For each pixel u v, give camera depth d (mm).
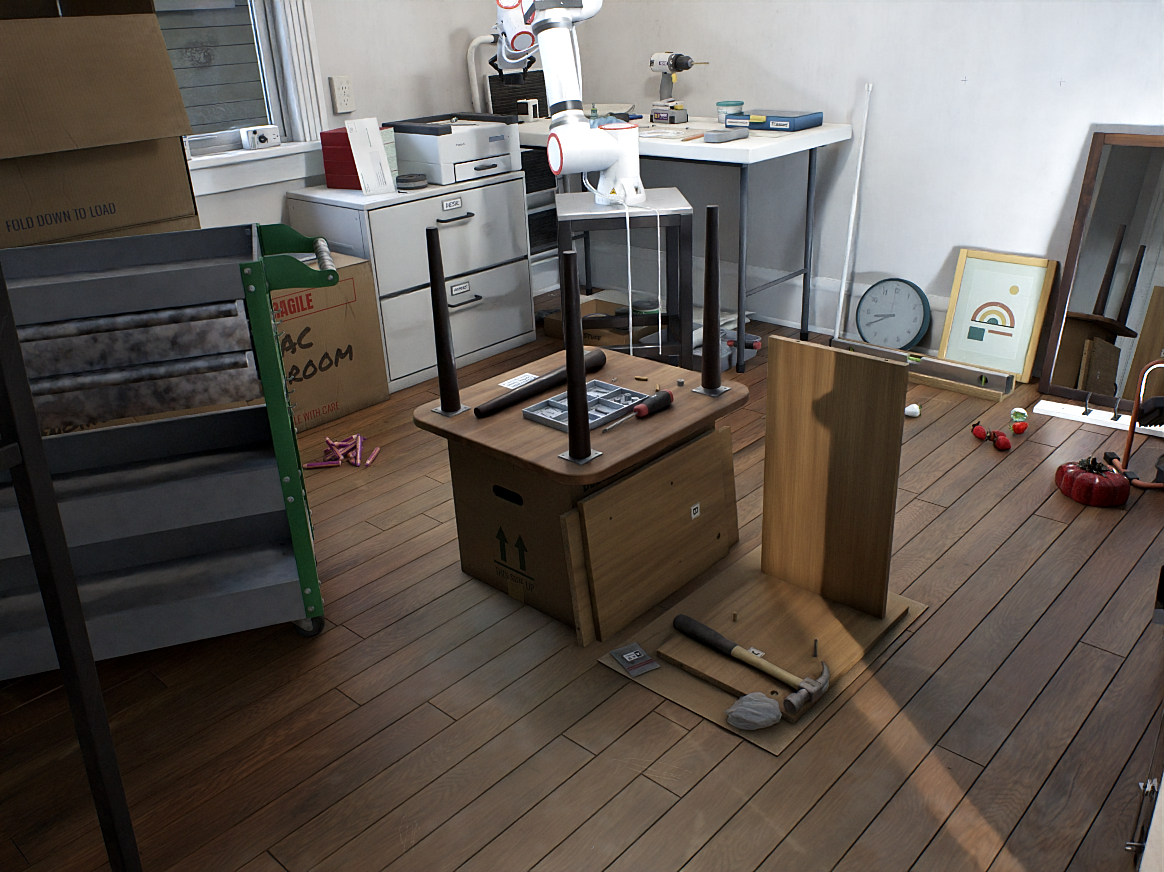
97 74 2082
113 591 2037
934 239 3218
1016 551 2164
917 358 3121
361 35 3337
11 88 1969
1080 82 2777
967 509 2346
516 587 2059
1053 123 2860
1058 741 1620
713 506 2132
